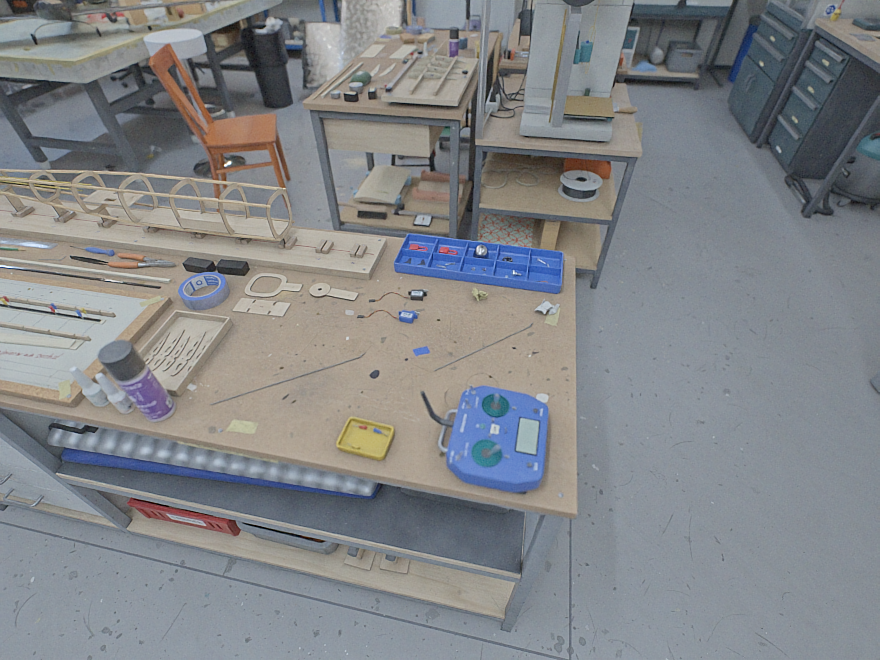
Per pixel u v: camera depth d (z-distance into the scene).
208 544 1.354
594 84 2.116
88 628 1.325
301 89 4.674
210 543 1.356
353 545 1.043
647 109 4.181
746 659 1.257
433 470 0.737
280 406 0.829
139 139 3.817
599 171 2.316
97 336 0.935
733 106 3.969
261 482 1.070
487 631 1.310
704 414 1.826
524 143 1.918
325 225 2.845
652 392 1.906
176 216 1.099
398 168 2.766
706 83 4.676
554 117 1.868
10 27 3.085
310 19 5.481
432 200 2.601
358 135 2.113
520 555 0.983
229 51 3.912
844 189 2.881
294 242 1.153
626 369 1.995
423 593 1.255
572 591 1.381
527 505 0.698
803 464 1.668
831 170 2.652
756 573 1.411
